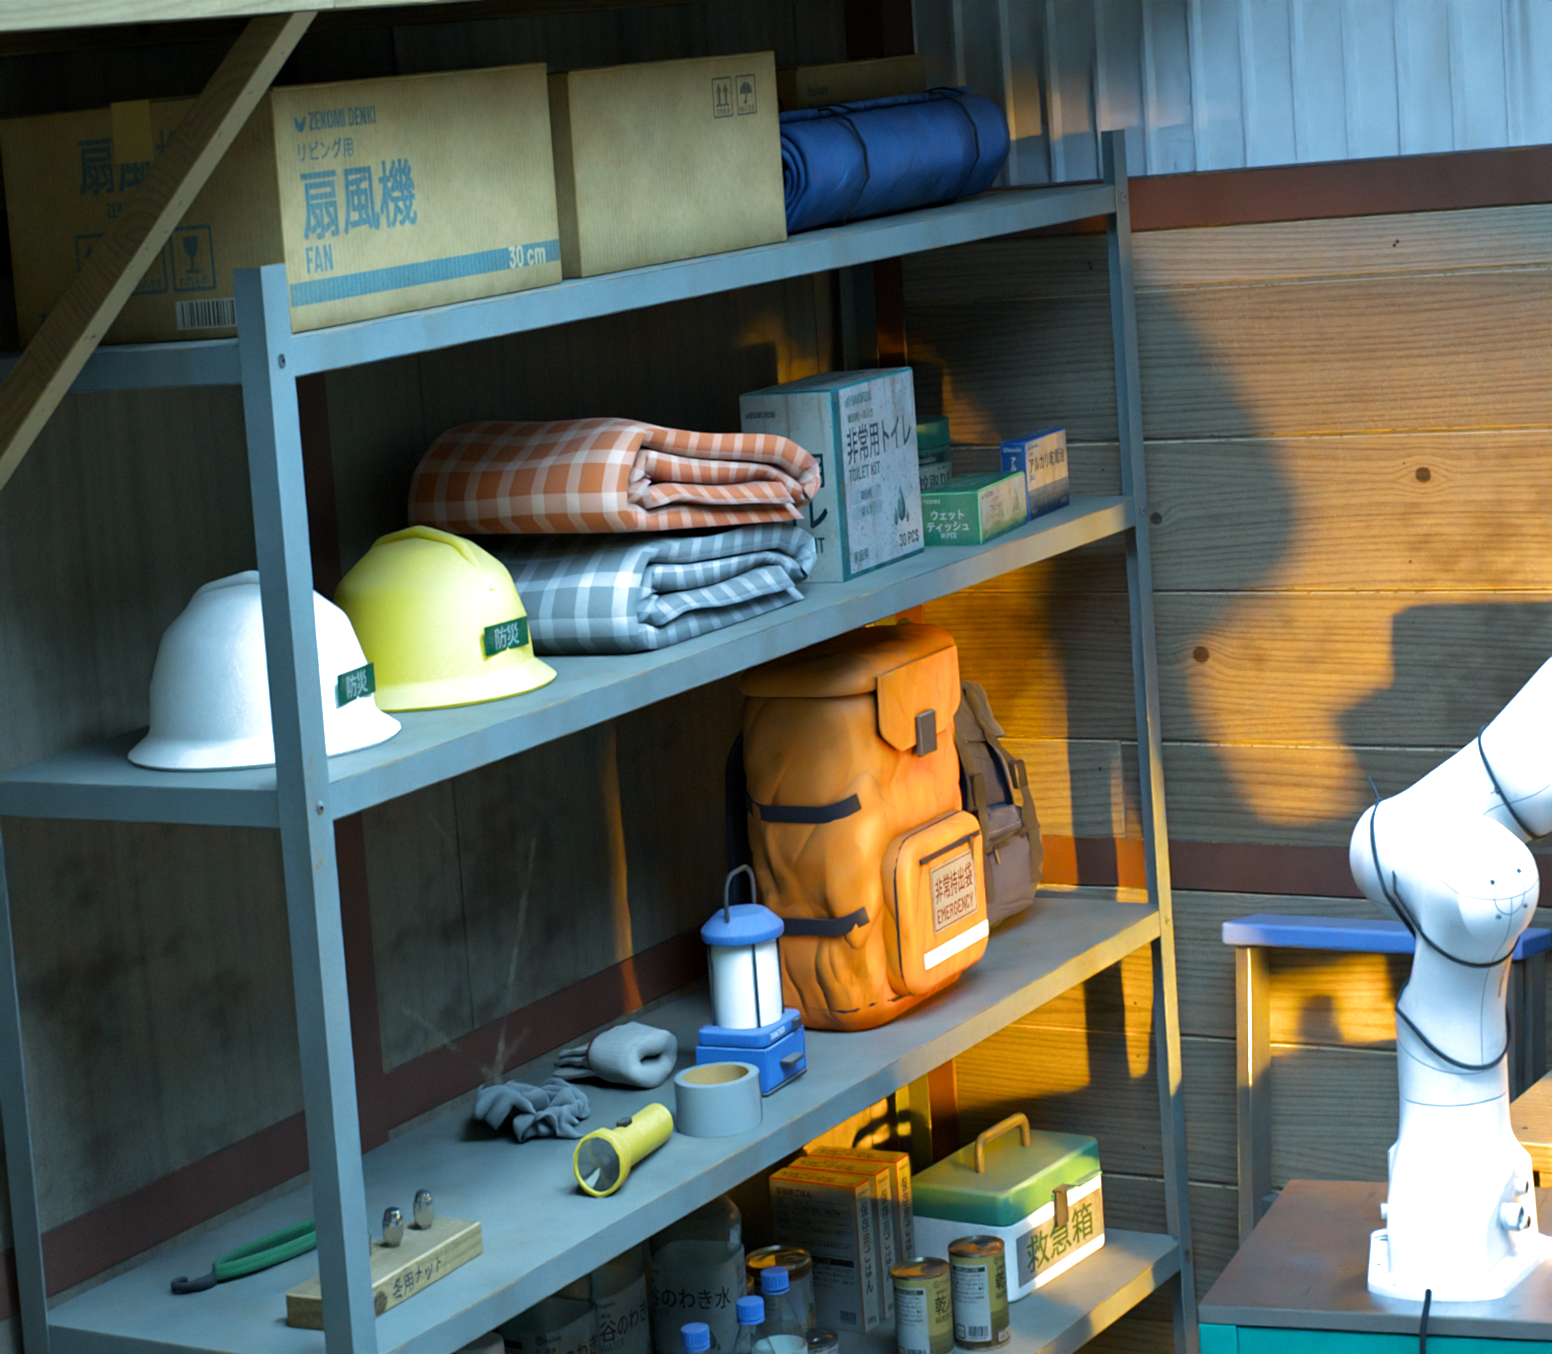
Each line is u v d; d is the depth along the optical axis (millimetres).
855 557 4334
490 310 3589
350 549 4135
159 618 3861
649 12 4655
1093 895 5030
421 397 4251
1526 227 4550
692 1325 4092
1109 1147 5067
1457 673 4679
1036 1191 4774
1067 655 5003
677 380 4706
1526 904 3474
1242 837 4887
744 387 4843
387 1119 4183
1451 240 4609
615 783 4583
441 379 4280
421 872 4244
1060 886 5058
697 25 4750
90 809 3505
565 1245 3709
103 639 3787
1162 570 4903
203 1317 3604
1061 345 4946
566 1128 4075
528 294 3645
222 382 3337
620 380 4596
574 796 4507
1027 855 4806
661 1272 4368
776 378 4911
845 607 4165
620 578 3931
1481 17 4647
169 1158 3871
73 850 3748
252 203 3380
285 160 3367
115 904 3801
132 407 3826
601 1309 4269
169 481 3875
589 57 4541
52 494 3724
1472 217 4589
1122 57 4944
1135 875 4985
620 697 3778
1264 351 4775
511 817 4395
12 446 3398
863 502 4354
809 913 4384
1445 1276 3501
